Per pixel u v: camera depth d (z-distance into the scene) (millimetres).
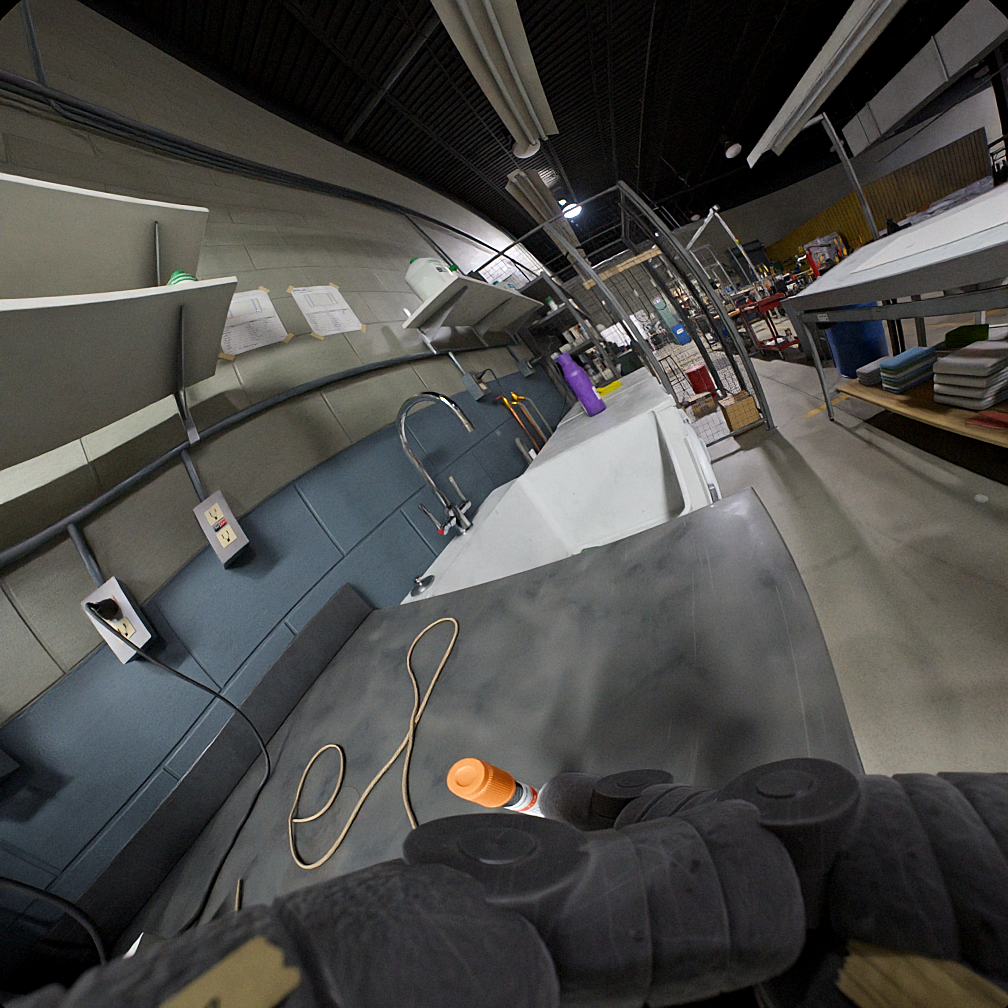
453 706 213
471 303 1065
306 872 66
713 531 202
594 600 235
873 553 469
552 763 125
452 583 634
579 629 217
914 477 387
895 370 427
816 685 61
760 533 162
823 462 971
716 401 2687
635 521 905
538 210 1774
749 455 1592
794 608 101
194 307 190
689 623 154
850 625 425
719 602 149
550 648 217
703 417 2590
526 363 1709
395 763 173
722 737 80
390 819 116
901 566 335
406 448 741
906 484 418
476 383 1165
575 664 188
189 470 320
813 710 54
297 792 153
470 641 288
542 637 234
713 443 1889
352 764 186
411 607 462
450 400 634
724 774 63
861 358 858
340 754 200
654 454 787
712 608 150
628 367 3112
